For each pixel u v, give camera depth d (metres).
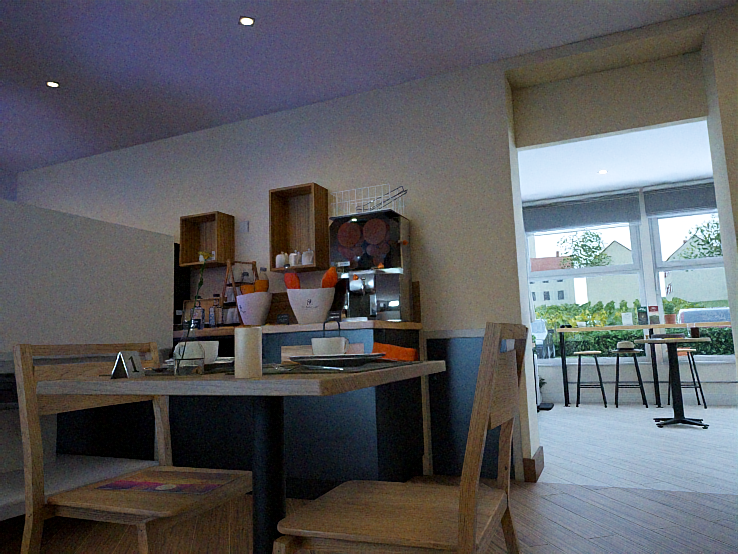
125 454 3.364
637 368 6.111
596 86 3.468
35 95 3.678
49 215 2.392
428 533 0.990
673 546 2.081
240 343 1.001
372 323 2.775
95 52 3.179
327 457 2.818
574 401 6.612
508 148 3.349
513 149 3.519
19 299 2.242
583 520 2.411
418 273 3.496
